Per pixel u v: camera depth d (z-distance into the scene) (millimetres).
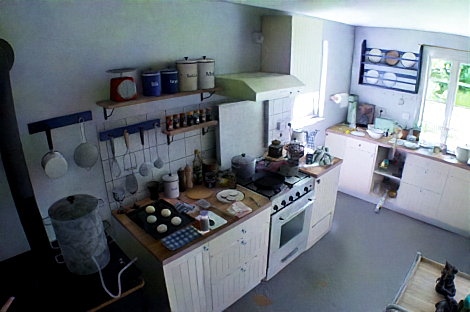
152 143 1990
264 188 2162
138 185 1992
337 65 3607
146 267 1676
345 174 3750
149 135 1957
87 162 1687
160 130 2010
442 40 2977
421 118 3471
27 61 1281
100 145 1716
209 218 1819
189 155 2258
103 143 1728
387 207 3477
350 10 2225
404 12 1927
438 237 2857
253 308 2134
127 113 1804
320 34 2571
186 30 1942
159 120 1961
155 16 1746
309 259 2669
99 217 1390
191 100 2143
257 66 2551
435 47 3064
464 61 2890
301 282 2391
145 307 1525
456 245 2691
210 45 2126
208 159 2358
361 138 3454
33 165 1443
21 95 1306
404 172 3170
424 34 3112
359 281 2362
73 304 1165
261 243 2125
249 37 2387
